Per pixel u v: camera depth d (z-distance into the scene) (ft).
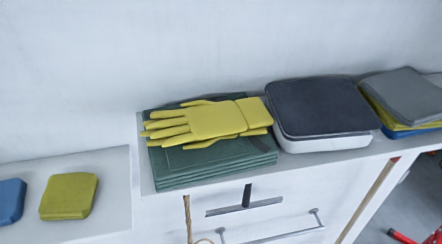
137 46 1.876
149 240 3.602
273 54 2.151
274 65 2.221
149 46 1.894
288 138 1.859
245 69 2.186
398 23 2.211
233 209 3.134
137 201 3.004
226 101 2.048
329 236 4.831
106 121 2.226
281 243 4.585
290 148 1.920
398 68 2.537
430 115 1.974
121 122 2.264
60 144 2.276
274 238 3.733
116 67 1.942
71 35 1.737
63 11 1.638
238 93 2.233
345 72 2.432
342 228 4.721
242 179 1.835
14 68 1.794
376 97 2.147
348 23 2.113
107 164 2.286
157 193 1.746
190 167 1.749
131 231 1.957
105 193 2.111
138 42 1.859
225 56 2.072
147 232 3.463
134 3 1.694
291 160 1.941
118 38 1.813
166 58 1.979
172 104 2.257
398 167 3.749
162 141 1.827
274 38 2.061
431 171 8.753
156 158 1.788
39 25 1.660
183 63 2.035
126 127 2.309
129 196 2.099
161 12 1.764
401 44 2.359
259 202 3.177
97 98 2.071
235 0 1.815
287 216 3.996
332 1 1.967
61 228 1.926
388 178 3.894
